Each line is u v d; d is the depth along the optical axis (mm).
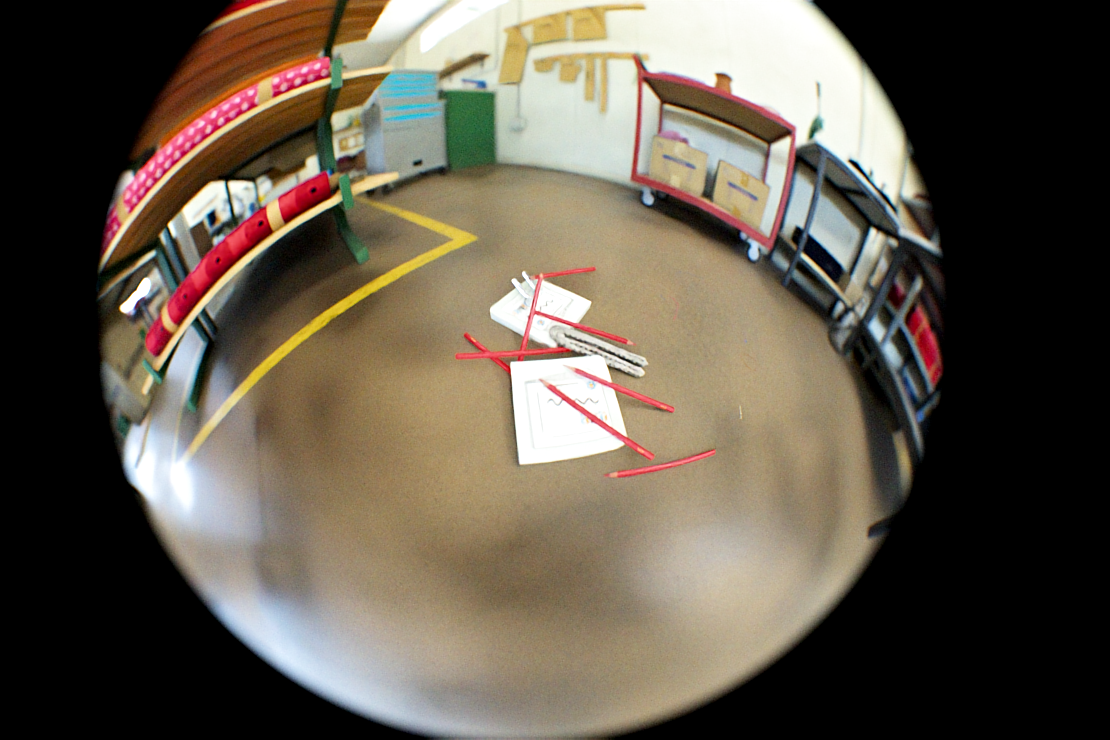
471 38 1098
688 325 382
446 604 81
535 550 147
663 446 225
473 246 588
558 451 223
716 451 198
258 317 388
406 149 1274
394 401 274
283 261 696
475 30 987
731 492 143
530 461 215
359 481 181
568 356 337
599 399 266
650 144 1111
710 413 245
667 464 200
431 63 1601
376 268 529
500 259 536
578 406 253
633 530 151
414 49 1480
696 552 98
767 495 105
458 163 1840
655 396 280
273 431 181
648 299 437
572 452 221
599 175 1537
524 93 1417
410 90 983
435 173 1828
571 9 486
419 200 1024
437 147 1505
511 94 1491
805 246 411
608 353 340
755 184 493
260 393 221
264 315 396
